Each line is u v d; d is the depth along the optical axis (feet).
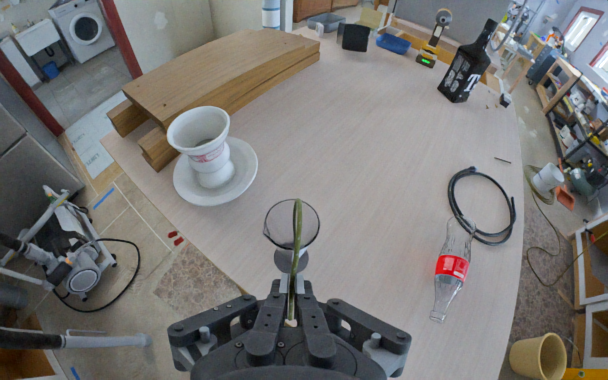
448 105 1.949
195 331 0.305
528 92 10.224
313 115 1.632
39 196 3.129
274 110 1.633
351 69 2.097
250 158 1.278
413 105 1.853
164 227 4.099
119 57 8.262
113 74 7.328
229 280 3.709
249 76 1.475
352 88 1.891
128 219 4.090
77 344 1.566
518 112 8.283
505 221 1.269
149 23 5.965
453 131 1.721
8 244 1.593
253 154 1.286
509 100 2.077
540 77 10.249
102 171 4.671
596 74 6.675
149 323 3.116
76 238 2.893
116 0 4.543
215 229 1.106
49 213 2.501
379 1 7.959
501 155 1.643
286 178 1.308
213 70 1.424
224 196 1.133
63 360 2.392
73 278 2.547
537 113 8.772
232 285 3.669
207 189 1.202
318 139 1.498
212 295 3.535
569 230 4.831
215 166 1.072
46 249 2.319
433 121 1.758
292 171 1.338
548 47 9.180
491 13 2.525
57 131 5.118
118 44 5.585
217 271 3.770
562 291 3.777
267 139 1.464
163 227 4.097
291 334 0.332
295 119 1.592
